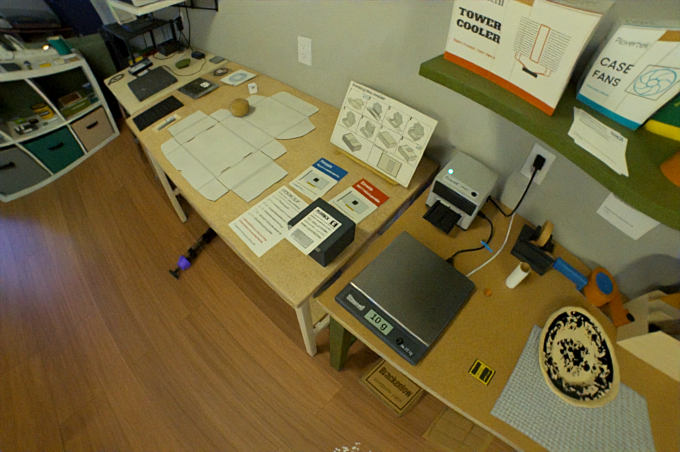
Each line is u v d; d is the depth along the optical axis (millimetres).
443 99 840
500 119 750
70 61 1644
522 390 557
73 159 1999
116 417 1017
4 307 1279
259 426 1100
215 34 1395
